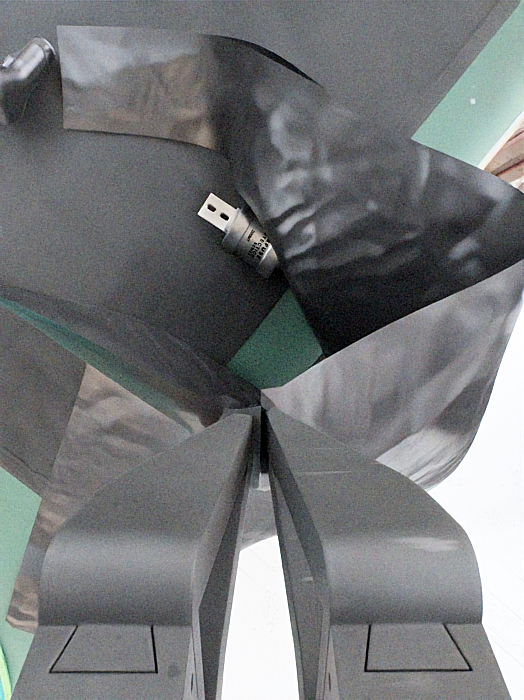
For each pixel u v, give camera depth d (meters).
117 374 0.133
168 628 0.068
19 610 0.314
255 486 0.148
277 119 0.235
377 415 0.163
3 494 0.312
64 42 0.277
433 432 0.190
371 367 0.157
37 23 0.288
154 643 0.070
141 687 0.062
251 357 0.307
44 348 0.304
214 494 0.086
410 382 0.168
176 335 0.304
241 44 0.257
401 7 0.290
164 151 0.295
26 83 0.273
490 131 0.298
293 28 0.290
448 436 0.200
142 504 0.081
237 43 0.248
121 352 0.129
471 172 0.206
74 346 0.132
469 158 0.299
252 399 0.228
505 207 0.202
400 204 0.221
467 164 0.206
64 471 0.309
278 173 0.237
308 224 0.237
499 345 0.190
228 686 0.405
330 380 0.150
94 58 0.279
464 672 0.063
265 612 0.400
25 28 0.288
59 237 0.299
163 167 0.296
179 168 0.296
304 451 0.105
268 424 0.131
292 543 0.112
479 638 0.067
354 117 0.218
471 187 0.208
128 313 0.303
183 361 0.182
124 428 0.306
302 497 0.085
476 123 0.297
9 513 0.313
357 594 0.068
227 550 0.111
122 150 0.295
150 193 0.297
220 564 0.109
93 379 0.300
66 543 0.070
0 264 0.299
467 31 0.292
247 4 0.289
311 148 0.228
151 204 0.298
